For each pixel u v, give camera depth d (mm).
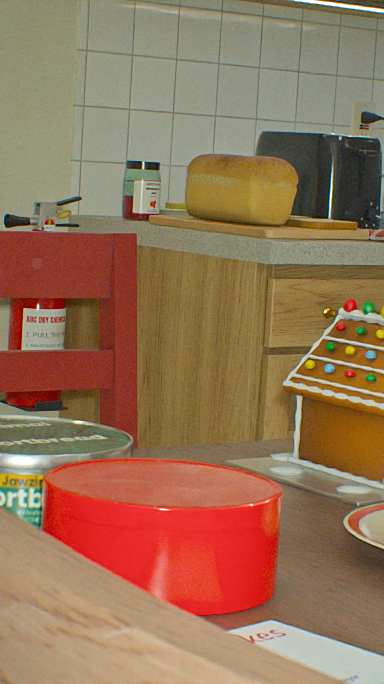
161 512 1077
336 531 1365
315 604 1139
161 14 3304
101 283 2035
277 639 1049
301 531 1357
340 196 3149
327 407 1597
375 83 3663
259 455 1686
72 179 3233
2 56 3115
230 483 1173
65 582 416
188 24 3346
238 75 3437
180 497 1115
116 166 3289
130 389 2053
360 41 3621
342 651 1032
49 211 3123
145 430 3040
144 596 408
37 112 3176
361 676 985
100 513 1087
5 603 446
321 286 2826
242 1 3418
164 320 2983
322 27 3553
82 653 403
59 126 3209
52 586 418
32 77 3159
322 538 1337
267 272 2777
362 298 2885
